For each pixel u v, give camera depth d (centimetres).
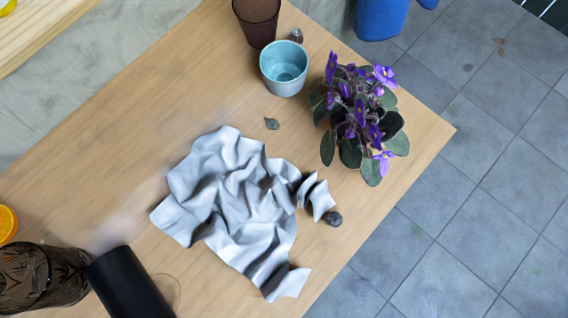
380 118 58.5
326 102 62.9
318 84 72.7
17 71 56.7
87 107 70.9
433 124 70.4
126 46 70.5
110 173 67.1
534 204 155.0
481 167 159.7
